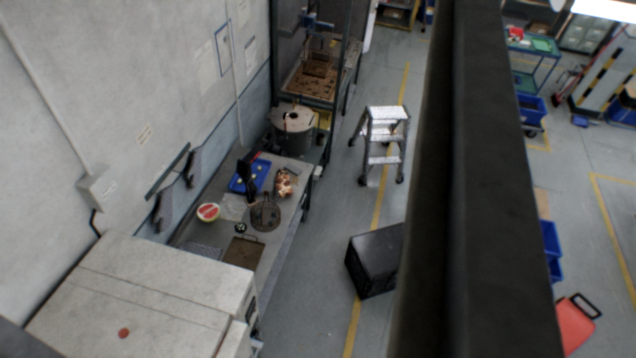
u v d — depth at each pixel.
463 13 0.553
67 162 1.398
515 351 0.213
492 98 0.396
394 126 3.968
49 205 1.367
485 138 0.347
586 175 4.355
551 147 4.663
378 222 3.608
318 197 3.760
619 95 5.156
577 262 3.491
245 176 2.331
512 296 0.237
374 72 5.533
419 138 0.428
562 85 5.595
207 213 2.463
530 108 4.686
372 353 2.761
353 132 4.522
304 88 3.725
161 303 1.416
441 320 0.273
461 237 0.275
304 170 2.919
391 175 4.069
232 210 2.587
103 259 1.519
